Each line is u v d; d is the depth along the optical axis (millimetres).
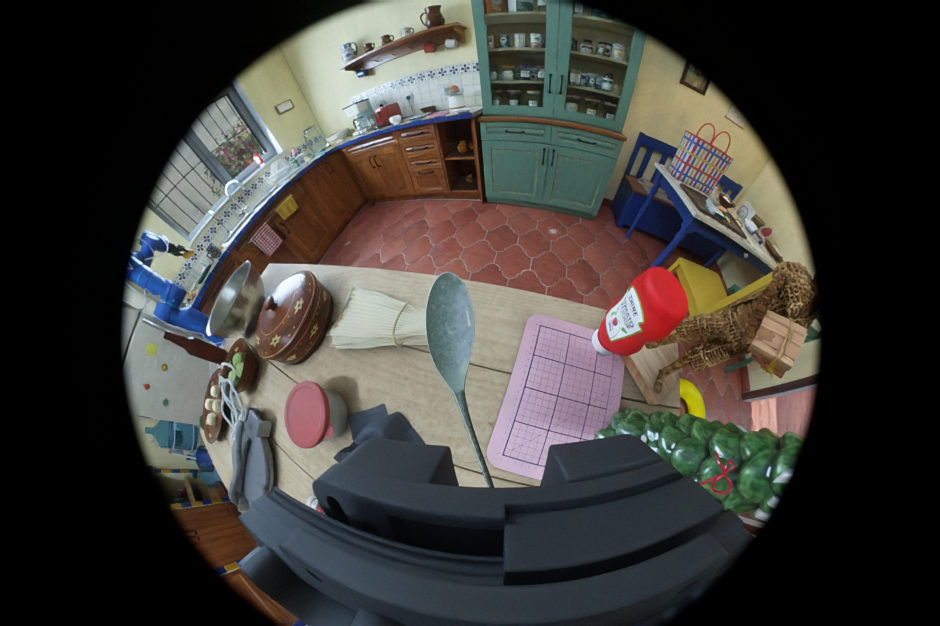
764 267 432
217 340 580
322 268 433
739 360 814
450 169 1551
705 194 608
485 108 945
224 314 361
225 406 287
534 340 289
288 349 274
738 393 735
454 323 120
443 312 118
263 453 227
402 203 1967
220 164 582
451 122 1233
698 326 150
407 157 1389
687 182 632
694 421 104
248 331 401
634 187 1094
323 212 1534
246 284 322
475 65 738
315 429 211
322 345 336
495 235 1542
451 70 796
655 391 211
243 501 177
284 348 266
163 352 370
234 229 926
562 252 1402
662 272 140
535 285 1307
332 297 382
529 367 274
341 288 388
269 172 1056
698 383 867
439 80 890
